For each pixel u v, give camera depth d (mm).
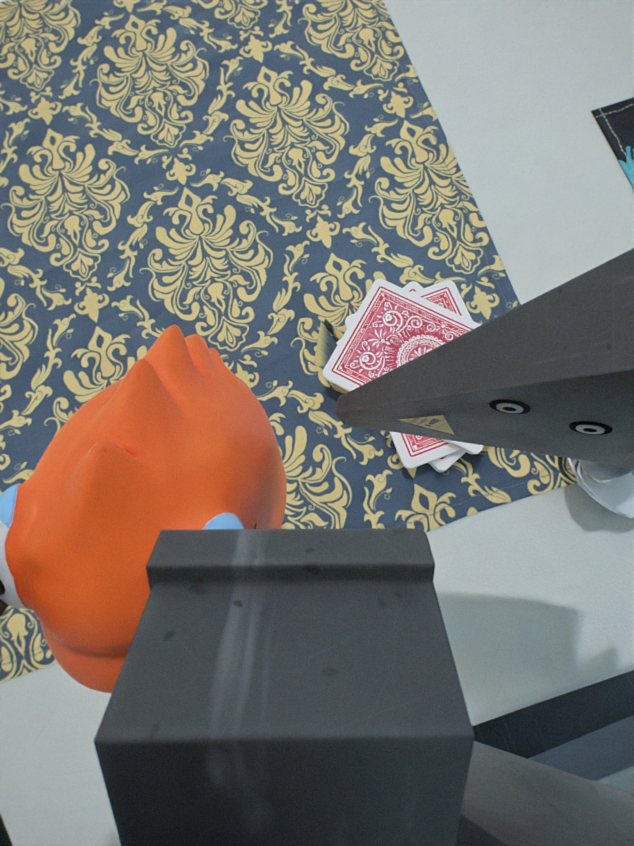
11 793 255
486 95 344
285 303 312
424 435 154
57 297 320
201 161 340
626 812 107
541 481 280
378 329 288
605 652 259
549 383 99
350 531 52
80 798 253
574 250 314
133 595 109
